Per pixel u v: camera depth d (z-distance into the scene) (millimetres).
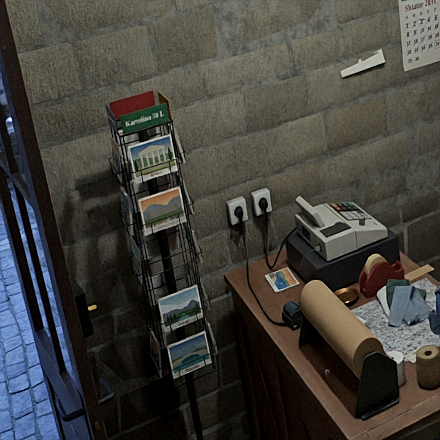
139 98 2954
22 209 2597
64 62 2962
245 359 3450
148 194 3071
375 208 3786
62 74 2969
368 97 3619
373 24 3538
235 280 3319
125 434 3453
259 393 3385
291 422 3069
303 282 3237
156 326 3213
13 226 2921
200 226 3380
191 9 3140
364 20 3514
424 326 2865
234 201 3398
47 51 2925
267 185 3484
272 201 3515
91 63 3009
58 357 2775
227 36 3236
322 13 3411
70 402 2711
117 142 2864
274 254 3470
